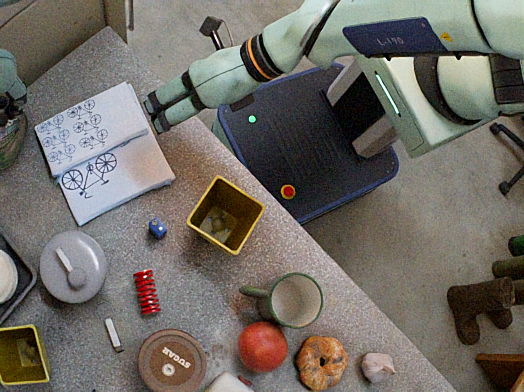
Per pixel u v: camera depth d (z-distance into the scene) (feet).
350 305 2.509
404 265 5.905
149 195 2.405
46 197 2.272
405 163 6.269
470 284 5.551
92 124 2.372
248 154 4.861
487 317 6.030
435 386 2.505
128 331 2.216
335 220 5.831
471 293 5.399
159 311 2.277
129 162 2.385
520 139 6.548
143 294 2.183
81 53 2.500
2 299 1.974
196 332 2.294
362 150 4.955
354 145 5.066
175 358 1.959
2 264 1.994
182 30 5.993
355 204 5.946
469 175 6.501
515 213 6.578
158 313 2.273
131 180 2.358
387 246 5.912
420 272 5.936
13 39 2.029
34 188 2.265
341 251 5.753
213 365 2.271
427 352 5.695
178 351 1.970
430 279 5.947
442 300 5.918
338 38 1.460
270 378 2.317
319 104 5.195
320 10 1.528
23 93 1.829
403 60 2.502
